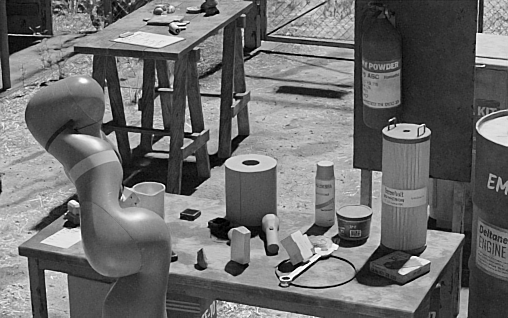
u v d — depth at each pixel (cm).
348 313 378.1
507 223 496.7
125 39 676.8
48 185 708.1
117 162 348.9
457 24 507.7
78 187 346.6
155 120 813.7
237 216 428.4
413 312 367.4
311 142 769.7
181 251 409.8
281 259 402.9
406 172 395.5
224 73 741.2
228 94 741.8
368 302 373.2
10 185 708.8
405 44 518.7
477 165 509.6
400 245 403.6
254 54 958.7
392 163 396.7
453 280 420.6
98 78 689.1
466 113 517.6
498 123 521.5
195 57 671.4
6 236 641.2
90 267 406.0
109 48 662.6
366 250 408.3
